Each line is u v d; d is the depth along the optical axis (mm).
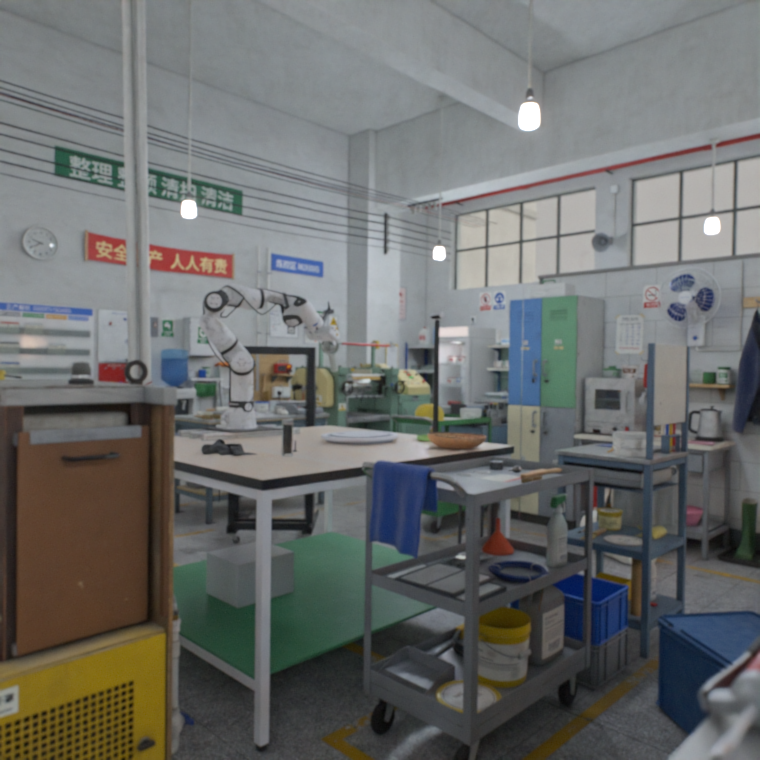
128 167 2107
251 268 7424
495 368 8416
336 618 2526
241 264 7328
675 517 3145
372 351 7609
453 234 9334
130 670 1407
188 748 2041
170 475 1460
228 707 2290
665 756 2033
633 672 2600
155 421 1507
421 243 9520
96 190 6163
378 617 2542
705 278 4625
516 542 2564
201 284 6975
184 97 6788
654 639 2924
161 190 6620
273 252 7638
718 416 4419
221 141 7112
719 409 4561
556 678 2189
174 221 6737
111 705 1408
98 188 6176
